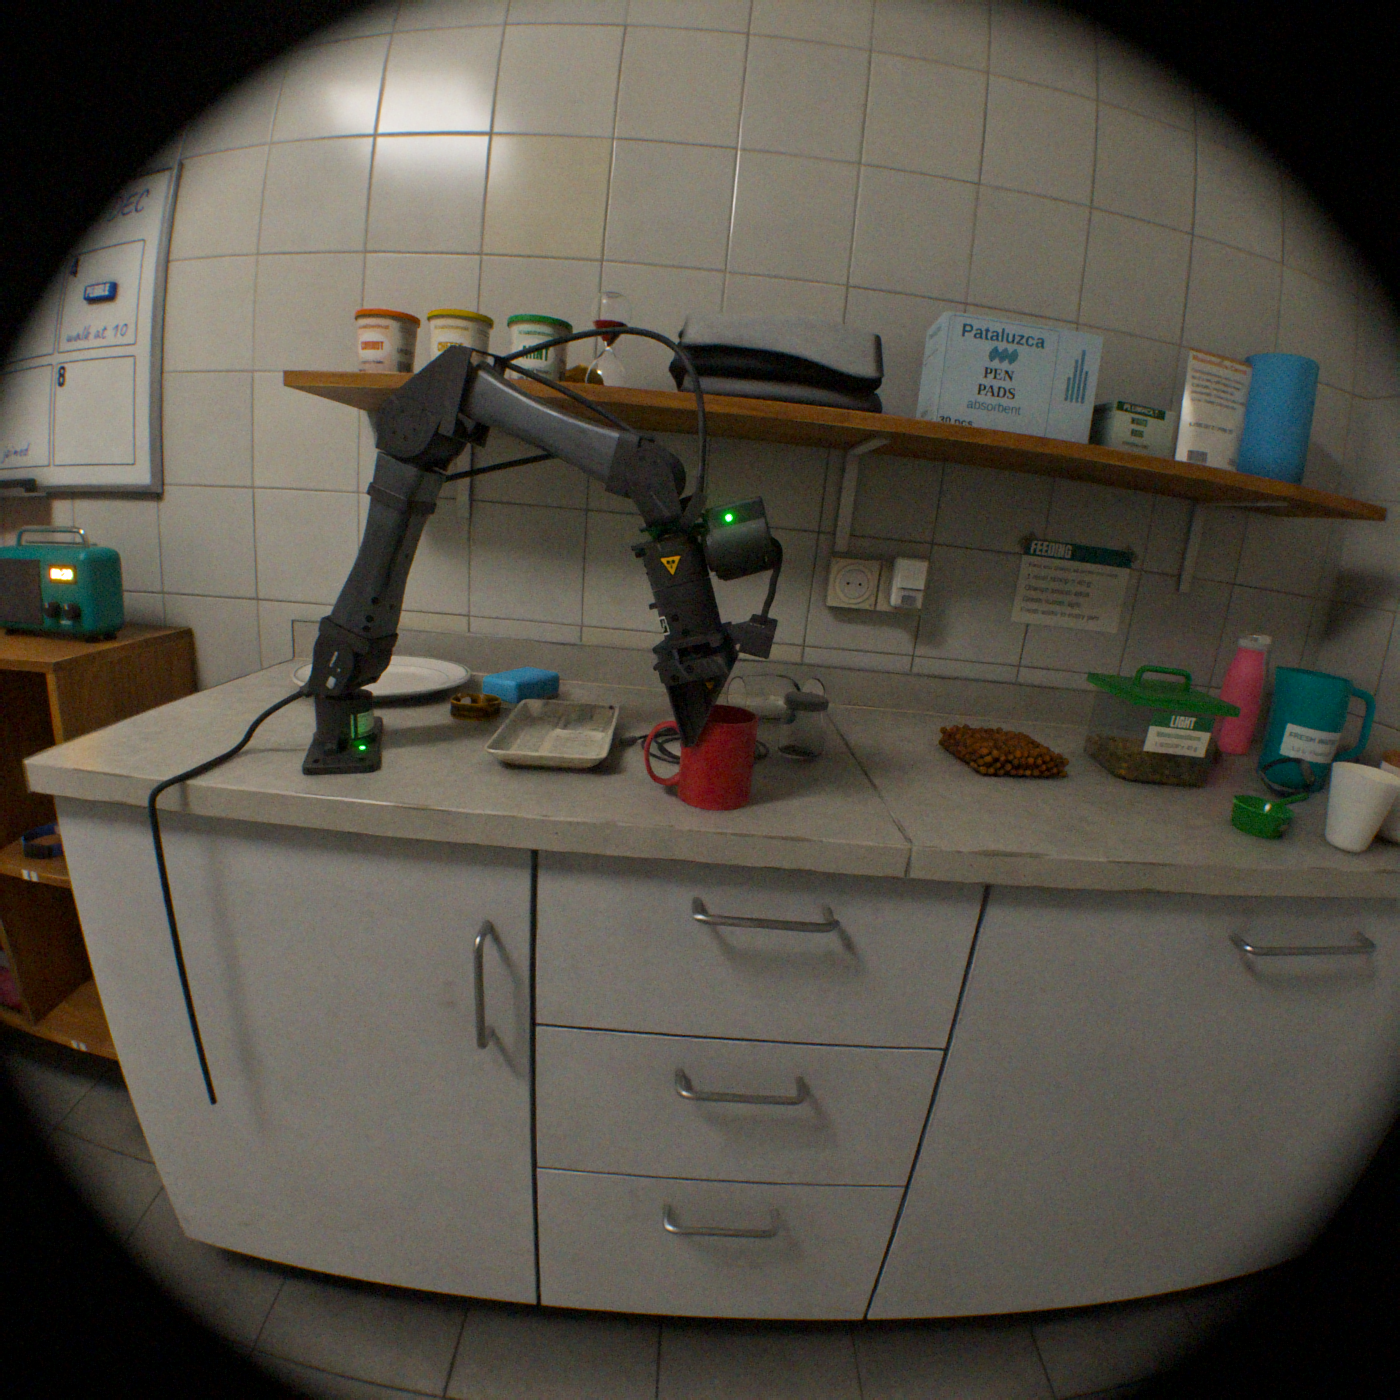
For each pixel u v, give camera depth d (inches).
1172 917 29.19
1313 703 38.08
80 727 37.78
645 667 48.22
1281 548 47.16
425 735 34.44
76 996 46.88
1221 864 27.75
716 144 39.98
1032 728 48.08
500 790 28.63
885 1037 30.56
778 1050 30.65
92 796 26.14
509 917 28.62
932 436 35.89
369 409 43.13
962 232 41.54
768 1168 32.67
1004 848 27.69
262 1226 34.13
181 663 46.83
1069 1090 31.75
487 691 40.74
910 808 31.05
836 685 48.76
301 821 26.51
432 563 46.84
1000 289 42.52
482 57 37.99
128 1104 47.37
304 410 43.88
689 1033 30.33
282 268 41.30
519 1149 32.18
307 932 28.77
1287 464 38.48
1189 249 41.58
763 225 41.40
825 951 29.27
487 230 41.15
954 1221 34.10
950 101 39.19
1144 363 43.74
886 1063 30.97
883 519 46.49
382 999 29.72
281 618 47.65
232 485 45.06
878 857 27.23
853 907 28.71
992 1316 40.07
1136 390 44.23
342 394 37.16
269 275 41.38
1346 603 46.75
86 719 38.24
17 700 41.44
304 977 29.40
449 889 28.24
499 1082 31.01
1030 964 29.66
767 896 28.52
